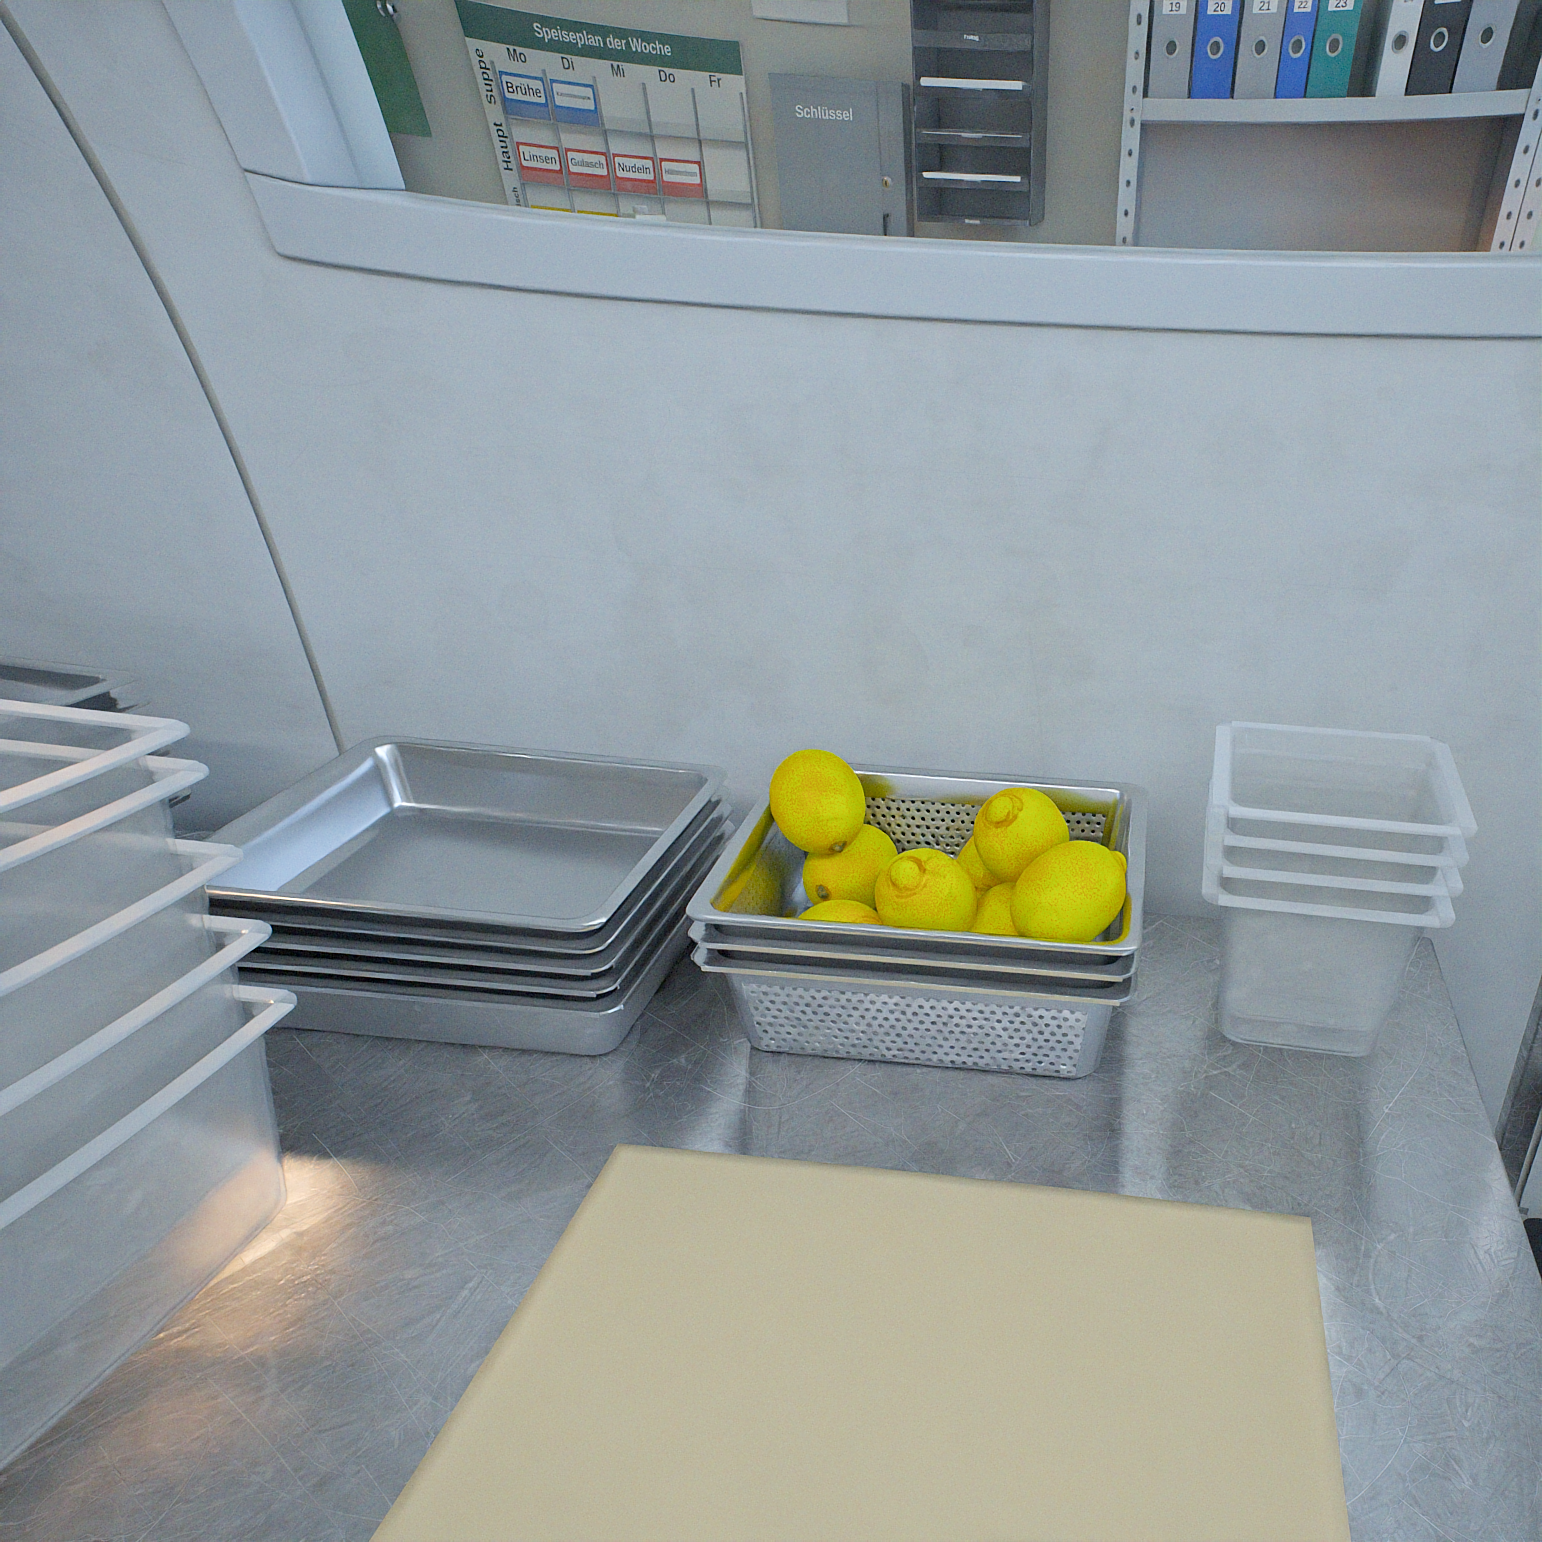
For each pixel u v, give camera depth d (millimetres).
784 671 1066
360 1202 789
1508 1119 1090
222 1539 618
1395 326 867
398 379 979
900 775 1035
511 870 1001
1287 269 856
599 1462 639
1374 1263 764
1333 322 869
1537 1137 1238
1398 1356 707
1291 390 900
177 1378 689
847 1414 664
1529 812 1051
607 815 1061
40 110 932
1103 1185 812
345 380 985
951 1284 739
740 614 1043
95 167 946
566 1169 815
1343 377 892
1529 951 1122
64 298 989
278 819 955
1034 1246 766
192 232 950
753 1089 886
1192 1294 738
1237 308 872
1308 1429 665
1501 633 974
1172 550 970
